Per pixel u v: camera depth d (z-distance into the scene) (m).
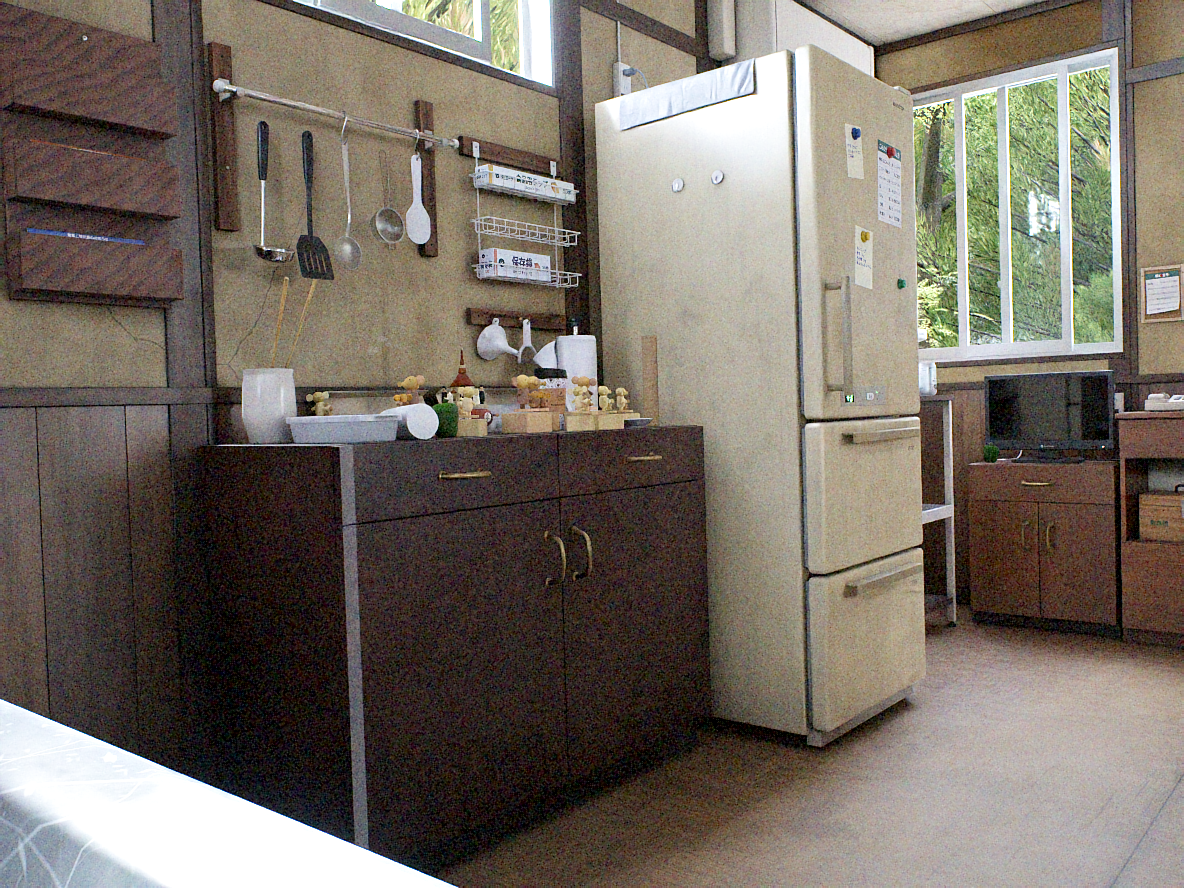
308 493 1.806
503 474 2.051
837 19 4.171
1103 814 2.133
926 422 4.446
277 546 1.877
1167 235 3.819
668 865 1.959
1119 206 3.921
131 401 1.928
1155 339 3.859
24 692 1.785
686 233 2.737
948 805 2.206
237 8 2.113
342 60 2.316
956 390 4.356
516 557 2.078
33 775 0.117
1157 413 3.493
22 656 1.783
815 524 2.524
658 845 2.050
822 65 2.516
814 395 2.512
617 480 2.337
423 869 1.949
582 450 2.242
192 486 2.024
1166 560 3.501
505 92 2.722
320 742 1.814
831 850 2.002
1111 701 2.915
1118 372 3.941
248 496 1.934
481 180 2.553
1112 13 3.903
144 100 1.895
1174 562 3.486
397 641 1.839
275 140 2.180
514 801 2.069
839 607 2.567
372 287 2.376
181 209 2.010
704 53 3.454
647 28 3.204
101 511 1.890
